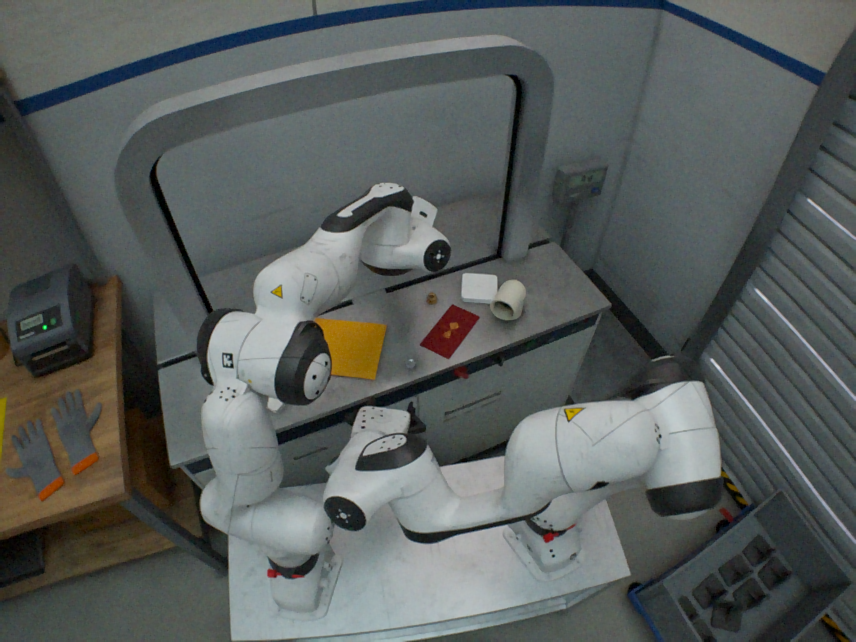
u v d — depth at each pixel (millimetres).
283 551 797
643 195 1939
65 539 1405
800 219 1208
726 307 1559
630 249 2138
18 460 942
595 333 2239
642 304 2181
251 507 786
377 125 1405
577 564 1076
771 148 1280
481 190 1771
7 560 1330
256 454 673
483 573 1071
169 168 1211
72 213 1149
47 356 1066
